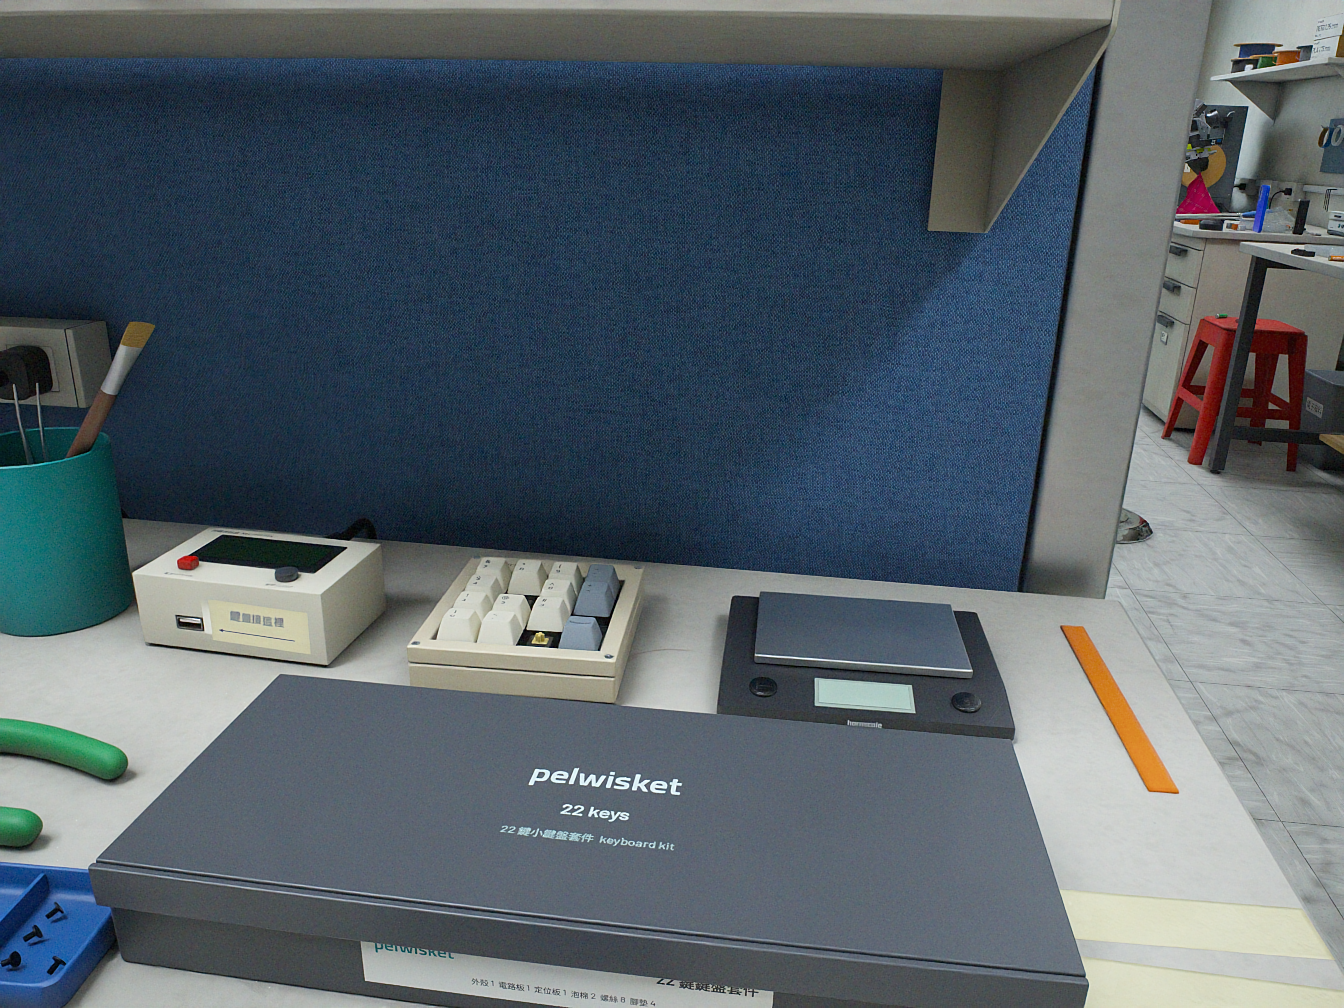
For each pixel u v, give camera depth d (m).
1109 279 0.550
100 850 0.356
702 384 0.605
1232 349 3.291
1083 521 0.598
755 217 0.568
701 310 0.590
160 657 0.489
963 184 0.540
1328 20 3.544
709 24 0.354
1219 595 2.392
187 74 0.586
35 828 0.353
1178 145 0.523
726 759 0.354
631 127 0.561
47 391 0.628
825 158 0.552
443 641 0.462
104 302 0.643
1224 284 3.604
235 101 0.587
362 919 0.284
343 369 0.635
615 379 0.612
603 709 0.382
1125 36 0.509
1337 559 2.627
